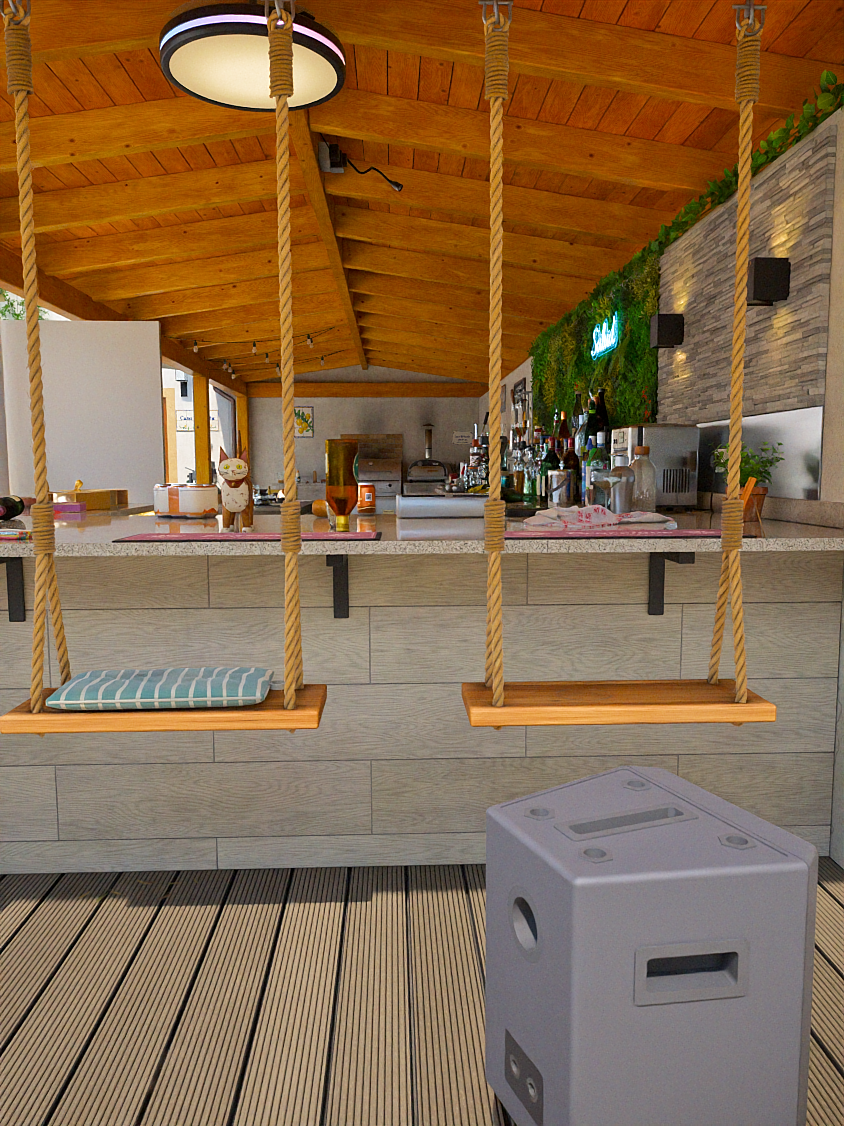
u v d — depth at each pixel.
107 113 3.460
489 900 1.271
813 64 2.768
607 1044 1.072
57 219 4.265
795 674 2.381
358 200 4.957
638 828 1.191
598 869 1.075
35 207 4.255
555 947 1.095
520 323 7.590
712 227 3.229
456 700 2.350
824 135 2.398
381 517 2.953
